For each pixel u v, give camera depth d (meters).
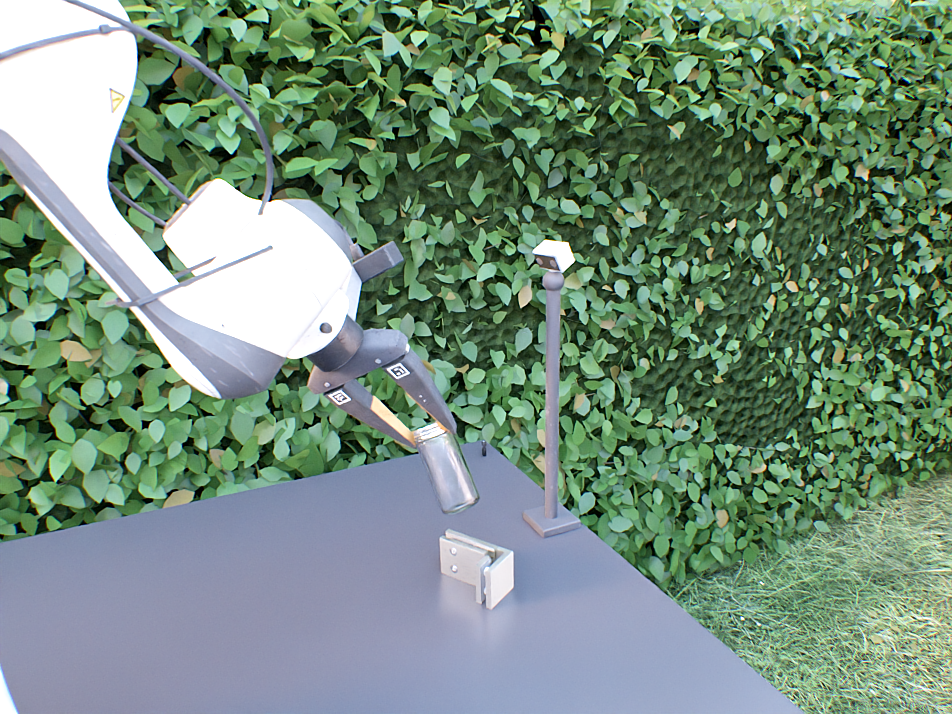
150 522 1.016
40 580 0.886
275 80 1.173
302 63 1.201
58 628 0.796
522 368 1.557
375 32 1.241
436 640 0.762
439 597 0.833
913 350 2.085
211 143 1.053
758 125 1.644
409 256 1.372
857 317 2.000
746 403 1.859
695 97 1.420
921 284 2.084
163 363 1.256
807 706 1.568
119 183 1.140
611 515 1.678
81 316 1.114
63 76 0.456
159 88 1.120
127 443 1.196
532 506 1.032
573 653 0.737
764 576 2.004
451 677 0.709
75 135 0.470
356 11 1.180
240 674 0.720
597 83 1.447
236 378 0.549
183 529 0.995
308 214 0.579
